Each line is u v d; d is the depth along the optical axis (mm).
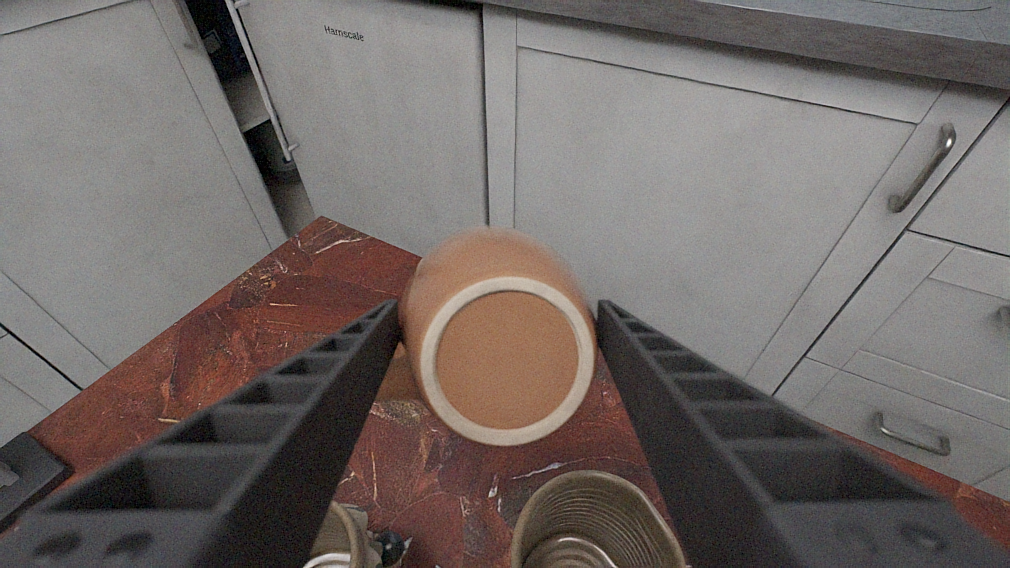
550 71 682
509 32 668
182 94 945
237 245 1180
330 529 274
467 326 147
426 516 334
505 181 854
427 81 803
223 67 1287
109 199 892
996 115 488
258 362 425
